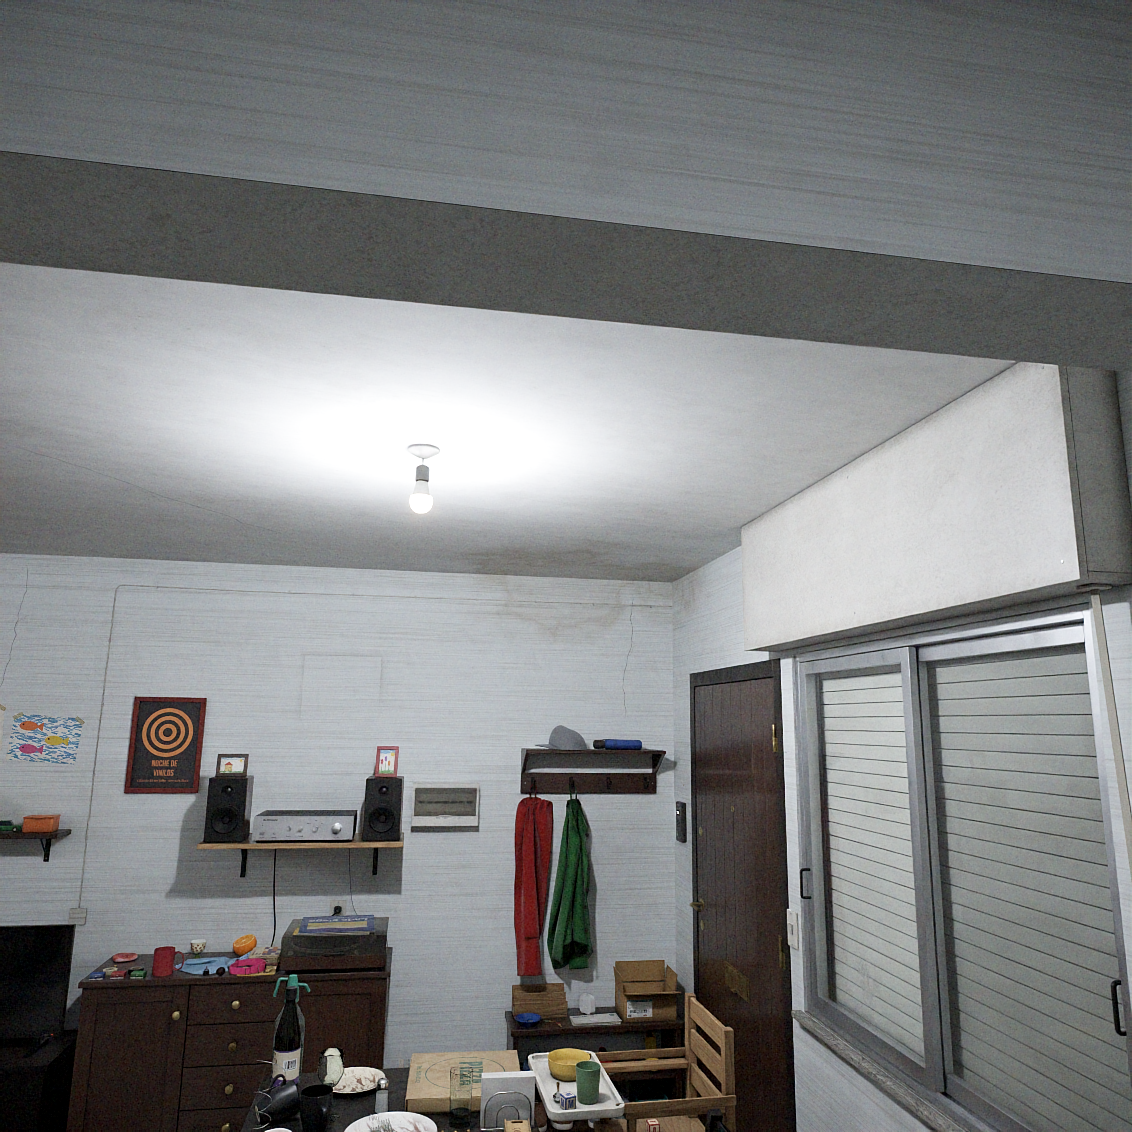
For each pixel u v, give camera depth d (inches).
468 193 23.64
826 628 100.35
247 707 160.55
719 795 146.62
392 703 165.34
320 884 157.05
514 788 166.41
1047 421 66.17
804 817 115.78
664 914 166.96
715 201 25.00
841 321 29.95
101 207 23.88
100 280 58.93
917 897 89.52
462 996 157.75
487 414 83.46
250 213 24.07
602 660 174.26
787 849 119.37
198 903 152.92
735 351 68.65
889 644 96.83
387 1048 153.92
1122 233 27.48
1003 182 27.01
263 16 23.55
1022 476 68.65
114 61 22.54
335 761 161.51
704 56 25.90
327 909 156.47
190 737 157.53
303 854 157.49
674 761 172.55
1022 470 68.69
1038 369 67.42
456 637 169.90
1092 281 27.05
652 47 25.62
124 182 22.75
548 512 121.80
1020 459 68.98
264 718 160.72
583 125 24.70
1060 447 64.69
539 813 165.30
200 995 136.16
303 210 23.89
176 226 24.75
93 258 26.54
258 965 140.46
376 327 65.37
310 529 134.83
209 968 139.02
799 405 79.96
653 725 173.60
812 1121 108.53
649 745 172.69
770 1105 120.92
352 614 167.16
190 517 127.95
